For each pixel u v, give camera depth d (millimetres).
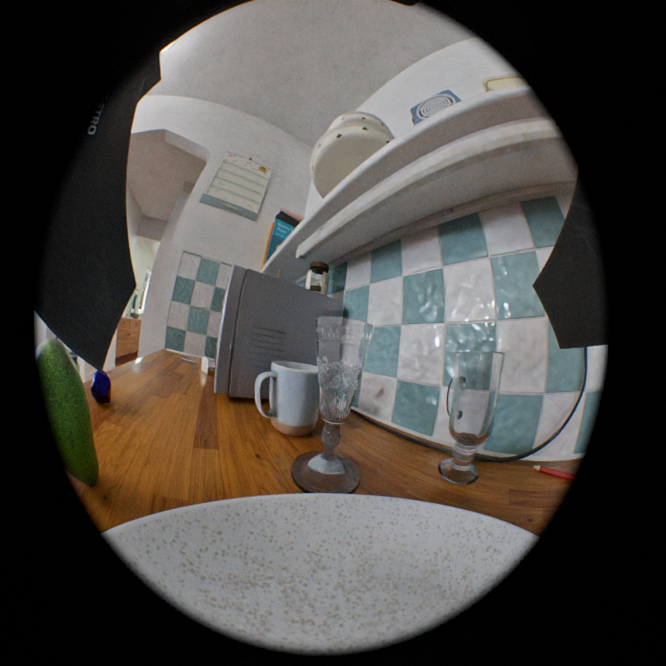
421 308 310
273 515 75
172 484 72
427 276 306
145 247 2506
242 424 233
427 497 106
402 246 369
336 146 259
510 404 131
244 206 765
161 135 417
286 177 925
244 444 182
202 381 362
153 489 53
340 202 323
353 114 273
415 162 186
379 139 229
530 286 124
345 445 229
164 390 225
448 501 89
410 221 325
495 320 181
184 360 477
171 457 100
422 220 305
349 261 534
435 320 280
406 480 141
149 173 909
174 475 82
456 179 183
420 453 195
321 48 311
